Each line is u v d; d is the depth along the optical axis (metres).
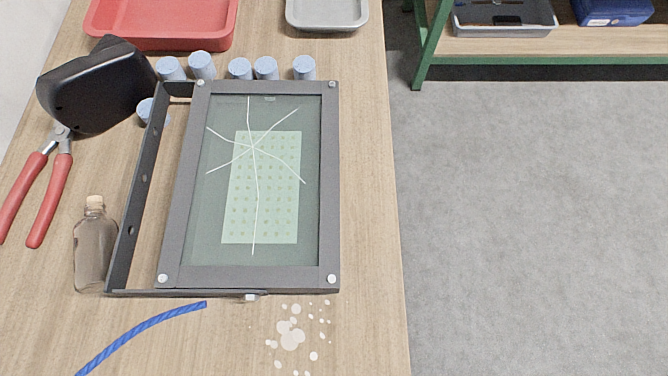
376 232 0.389
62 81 0.364
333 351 0.340
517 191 1.369
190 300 0.358
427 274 1.237
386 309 0.356
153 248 0.380
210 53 0.493
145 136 0.383
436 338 1.153
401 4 1.789
